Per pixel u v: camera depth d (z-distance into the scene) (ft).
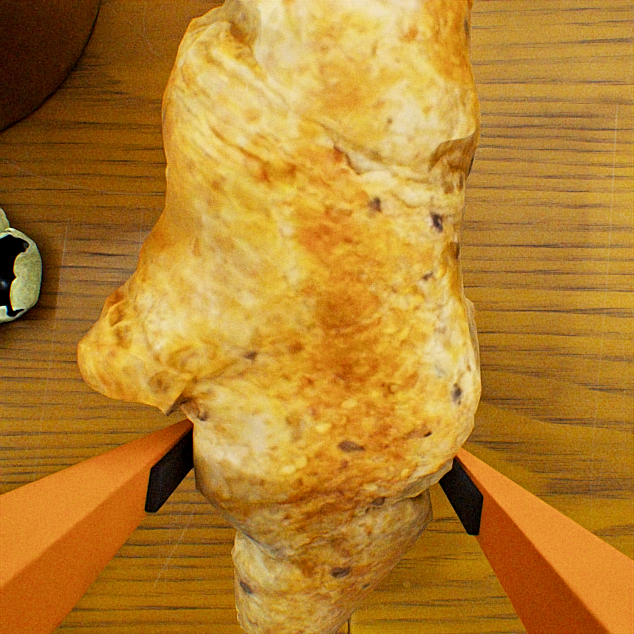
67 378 0.595
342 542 0.313
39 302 0.594
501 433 0.573
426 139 0.236
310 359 0.268
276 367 0.268
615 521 0.569
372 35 0.214
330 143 0.229
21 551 0.168
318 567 0.316
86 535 0.202
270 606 0.324
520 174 0.566
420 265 0.258
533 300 0.568
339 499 0.298
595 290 0.565
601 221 0.563
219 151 0.224
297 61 0.216
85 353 0.261
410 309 0.266
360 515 0.310
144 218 0.587
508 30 0.563
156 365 0.255
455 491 0.331
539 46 0.562
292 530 0.304
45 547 0.173
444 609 0.580
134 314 0.265
